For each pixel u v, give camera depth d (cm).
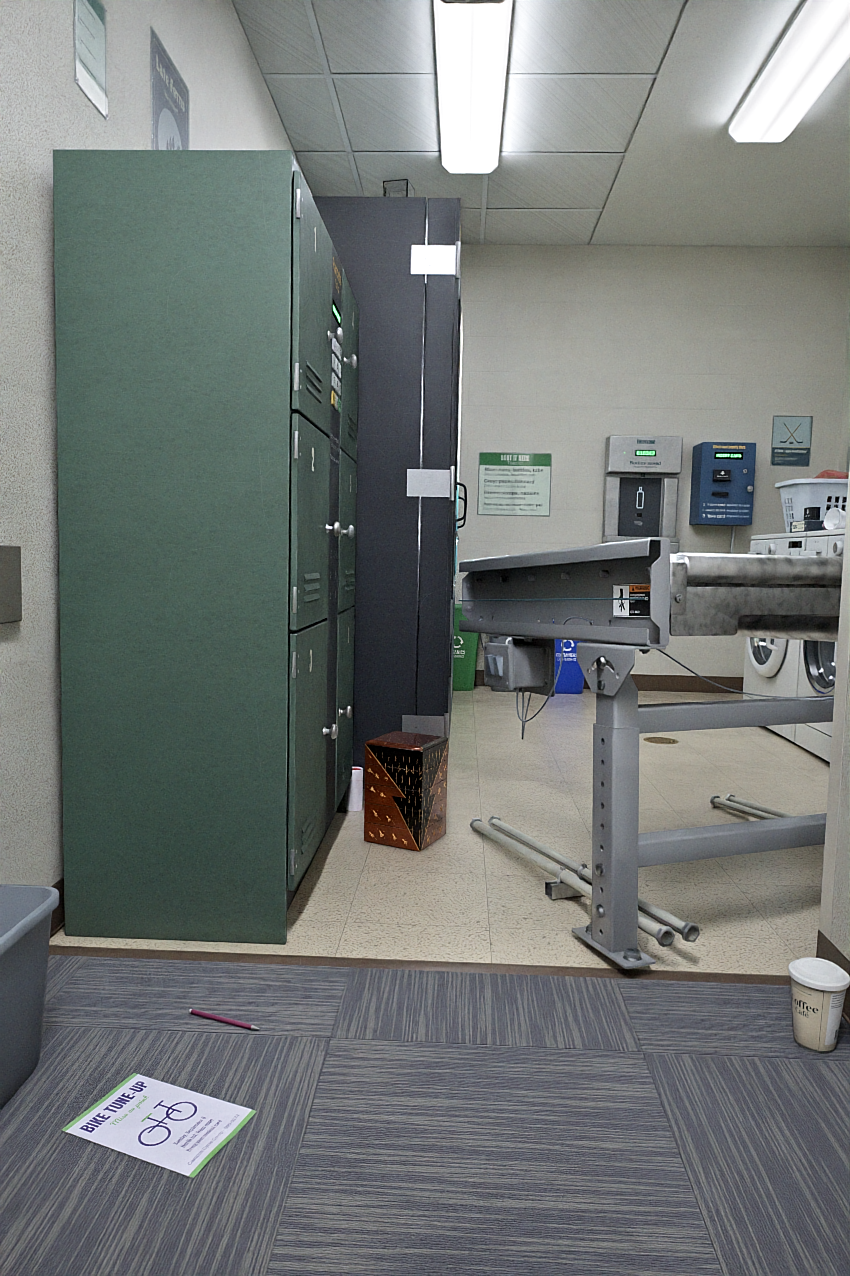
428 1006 148.7
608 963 166.1
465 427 508.1
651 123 356.6
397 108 349.6
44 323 164.0
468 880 207.1
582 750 351.2
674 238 482.9
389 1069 130.2
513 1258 95.6
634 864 165.6
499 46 293.8
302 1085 125.8
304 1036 138.6
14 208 152.3
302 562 169.2
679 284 496.0
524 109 347.8
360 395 256.1
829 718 182.9
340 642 223.5
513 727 395.8
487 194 430.2
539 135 368.9
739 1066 133.0
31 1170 107.4
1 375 149.4
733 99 336.8
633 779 164.9
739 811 262.1
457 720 409.7
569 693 498.1
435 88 334.0
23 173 155.0
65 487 164.5
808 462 501.4
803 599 171.4
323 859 219.2
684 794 288.1
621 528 506.1
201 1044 135.7
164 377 161.9
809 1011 136.7
